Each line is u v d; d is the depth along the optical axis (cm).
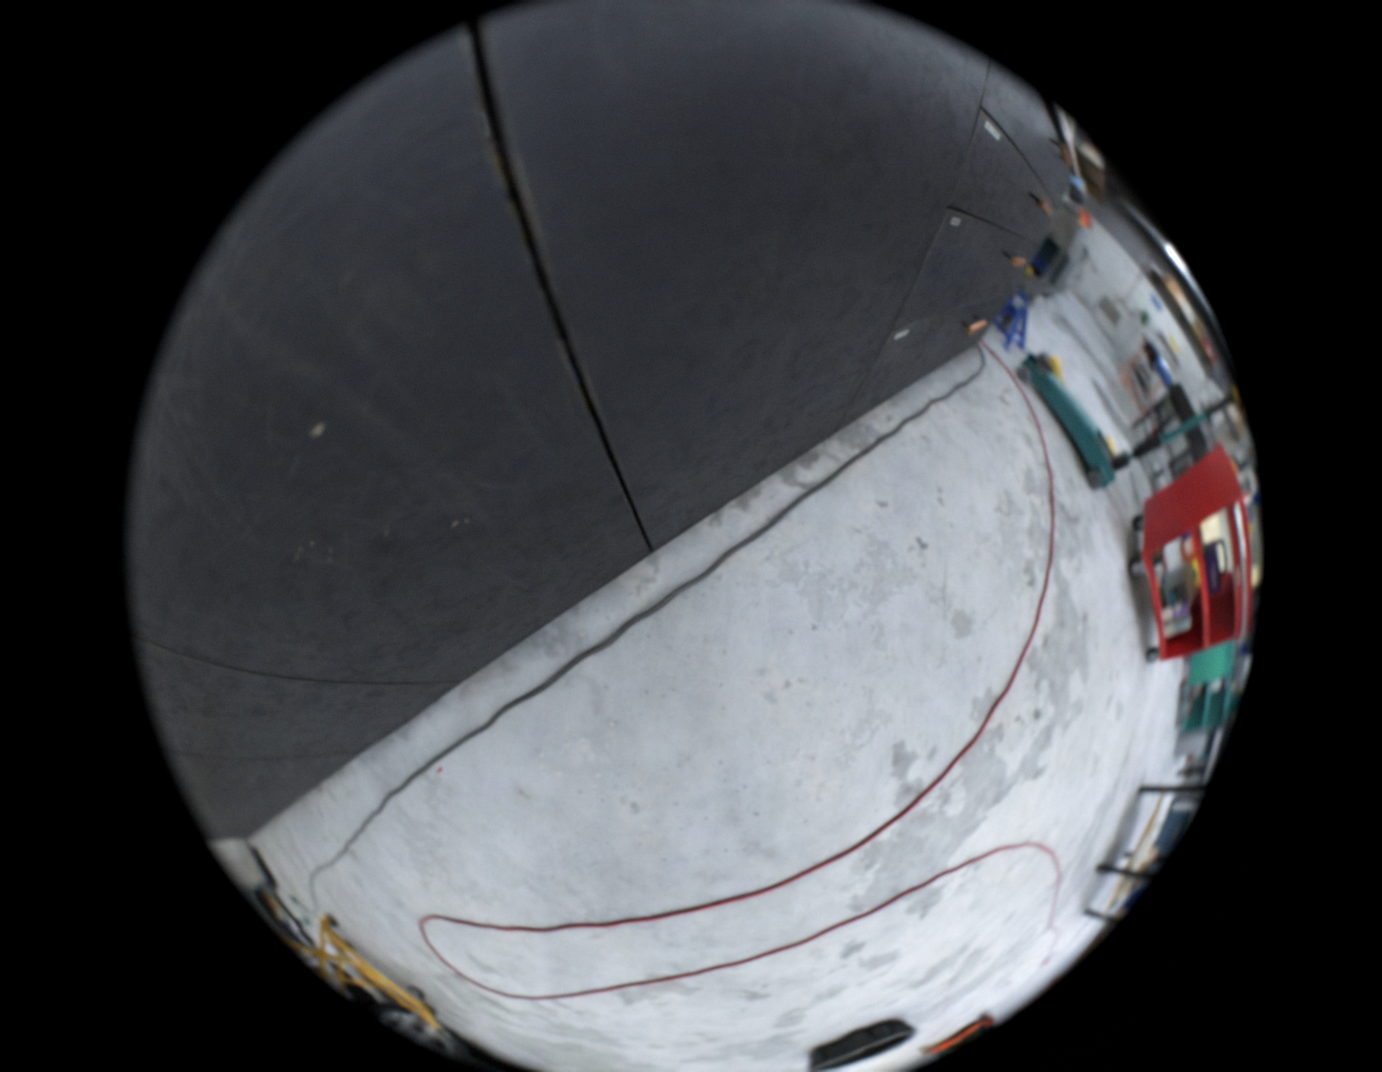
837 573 59.9
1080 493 65.6
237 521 6.2
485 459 20.5
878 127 7.6
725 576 60.1
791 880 41.7
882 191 14.6
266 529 8.8
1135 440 81.3
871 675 54.4
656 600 59.1
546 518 31.4
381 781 45.3
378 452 13.6
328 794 39.7
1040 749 44.5
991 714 49.1
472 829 44.6
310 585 14.4
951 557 60.3
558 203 9.3
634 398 25.3
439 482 19.0
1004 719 49.0
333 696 24.8
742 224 15.2
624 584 59.9
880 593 58.7
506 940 32.7
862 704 52.9
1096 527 61.9
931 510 63.4
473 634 40.8
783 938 36.3
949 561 60.1
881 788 47.6
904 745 49.9
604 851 45.1
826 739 51.4
